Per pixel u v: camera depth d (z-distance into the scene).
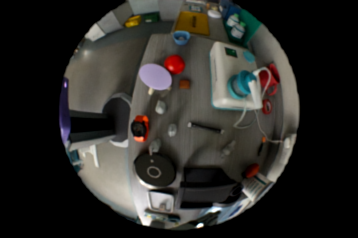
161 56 0.331
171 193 0.292
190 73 0.324
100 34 1.204
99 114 0.831
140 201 0.286
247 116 0.311
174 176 0.274
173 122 0.313
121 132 0.954
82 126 0.501
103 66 1.290
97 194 1.064
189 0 0.515
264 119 0.309
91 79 1.279
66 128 0.202
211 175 0.289
